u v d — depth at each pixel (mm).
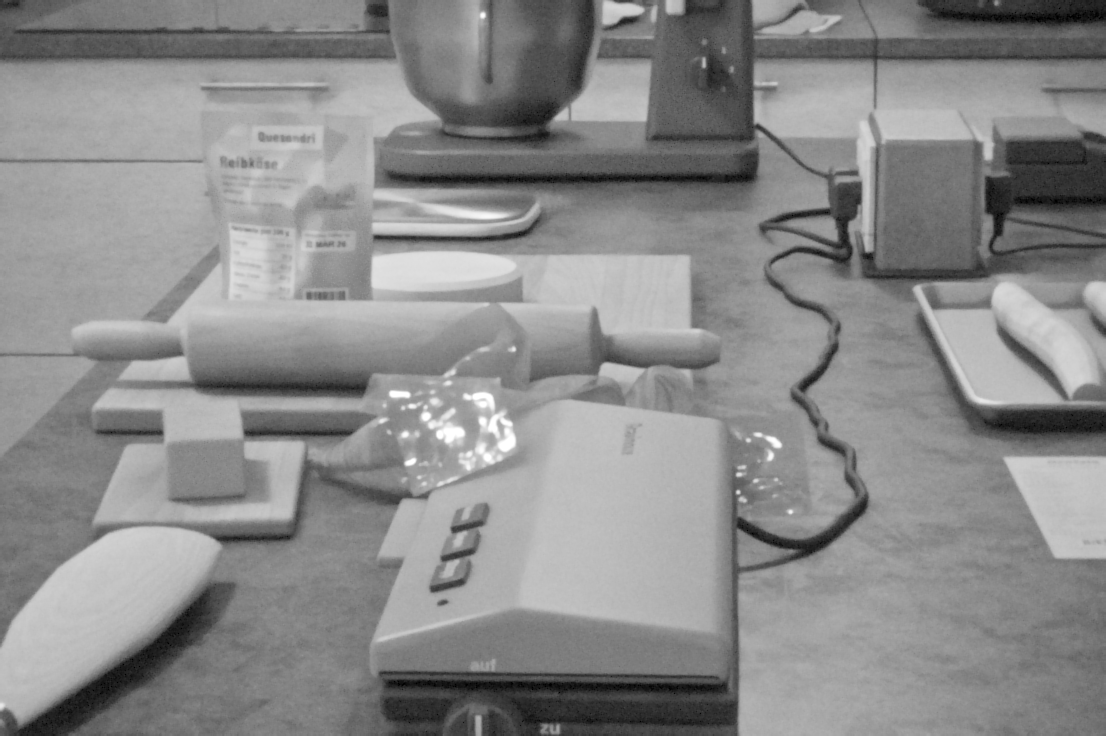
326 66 4050
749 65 2701
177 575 1347
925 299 2022
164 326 1763
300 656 1298
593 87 4033
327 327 1732
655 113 2715
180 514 1495
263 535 1490
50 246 4138
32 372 4185
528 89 2675
